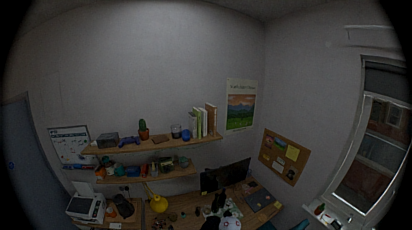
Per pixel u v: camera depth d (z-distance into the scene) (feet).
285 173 2.985
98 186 2.429
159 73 2.494
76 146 1.924
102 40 1.703
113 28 1.724
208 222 2.510
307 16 1.654
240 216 2.689
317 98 2.053
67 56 1.349
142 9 1.838
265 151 3.906
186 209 2.996
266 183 3.805
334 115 1.645
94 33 1.543
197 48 2.650
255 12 2.571
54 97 1.389
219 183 3.177
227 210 2.778
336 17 0.963
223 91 3.247
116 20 1.682
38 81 0.951
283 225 2.586
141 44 2.134
